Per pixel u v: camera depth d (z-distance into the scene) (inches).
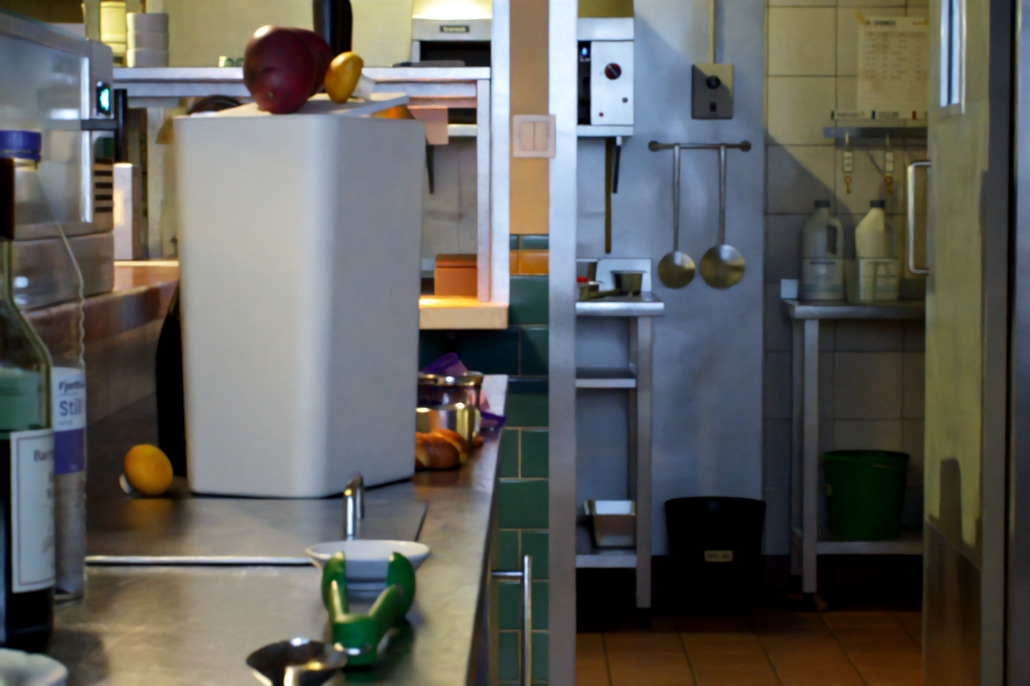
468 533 80.87
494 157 194.41
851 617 274.45
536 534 196.14
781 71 289.50
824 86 289.57
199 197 90.23
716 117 287.85
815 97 289.65
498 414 124.50
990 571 197.95
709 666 245.88
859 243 284.91
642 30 289.34
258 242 89.33
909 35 289.11
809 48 289.34
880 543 277.08
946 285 217.73
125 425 118.45
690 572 277.13
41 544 60.66
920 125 289.75
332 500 87.62
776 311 291.10
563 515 195.97
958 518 210.64
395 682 56.20
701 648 255.54
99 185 96.70
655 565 292.90
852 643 258.55
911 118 289.66
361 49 289.70
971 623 203.26
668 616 275.02
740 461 292.12
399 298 94.15
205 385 90.56
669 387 291.69
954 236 213.19
